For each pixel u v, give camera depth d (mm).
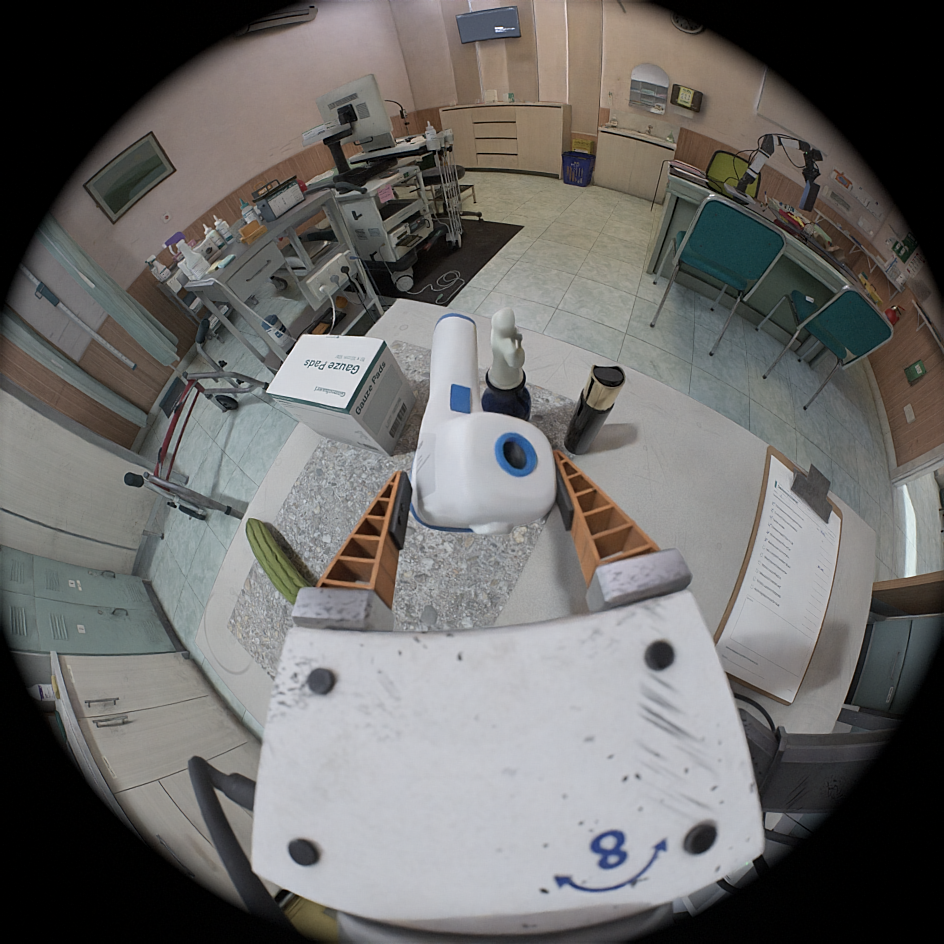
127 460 892
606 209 1891
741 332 1257
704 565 257
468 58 1129
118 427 1318
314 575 304
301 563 310
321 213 2224
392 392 308
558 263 1566
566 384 354
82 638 354
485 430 92
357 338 268
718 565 253
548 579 279
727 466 290
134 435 1504
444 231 1529
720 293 1187
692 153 1343
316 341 278
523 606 272
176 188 799
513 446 98
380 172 1033
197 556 1150
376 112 649
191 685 736
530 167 2250
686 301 1372
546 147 1924
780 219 653
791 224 648
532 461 94
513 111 1599
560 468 105
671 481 295
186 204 980
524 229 1777
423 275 1640
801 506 247
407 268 1418
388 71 1248
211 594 307
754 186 869
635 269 1507
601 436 325
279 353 1025
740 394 1116
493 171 2495
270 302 1881
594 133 1712
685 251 914
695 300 1373
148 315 1064
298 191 714
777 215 676
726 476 286
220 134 738
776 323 1142
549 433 332
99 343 898
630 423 326
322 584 78
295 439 376
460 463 87
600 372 206
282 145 1289
